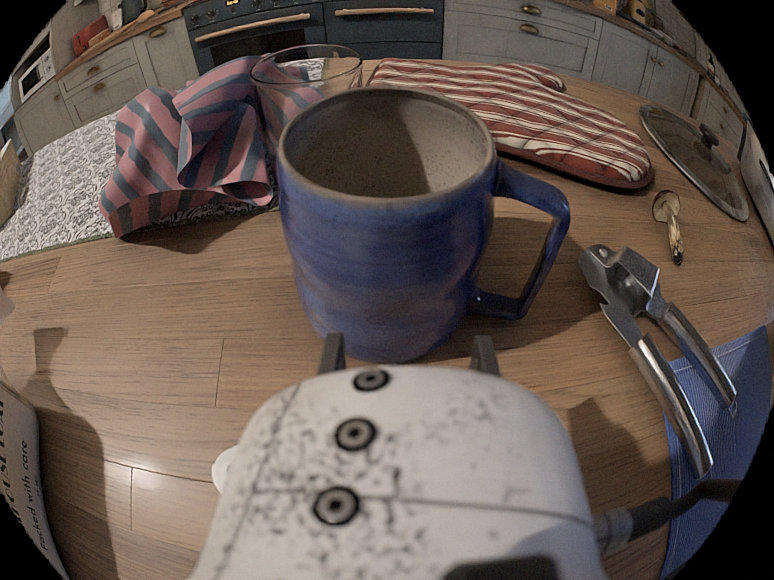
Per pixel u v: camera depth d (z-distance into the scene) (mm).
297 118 143
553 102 302
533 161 277
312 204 120
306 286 170
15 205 336
